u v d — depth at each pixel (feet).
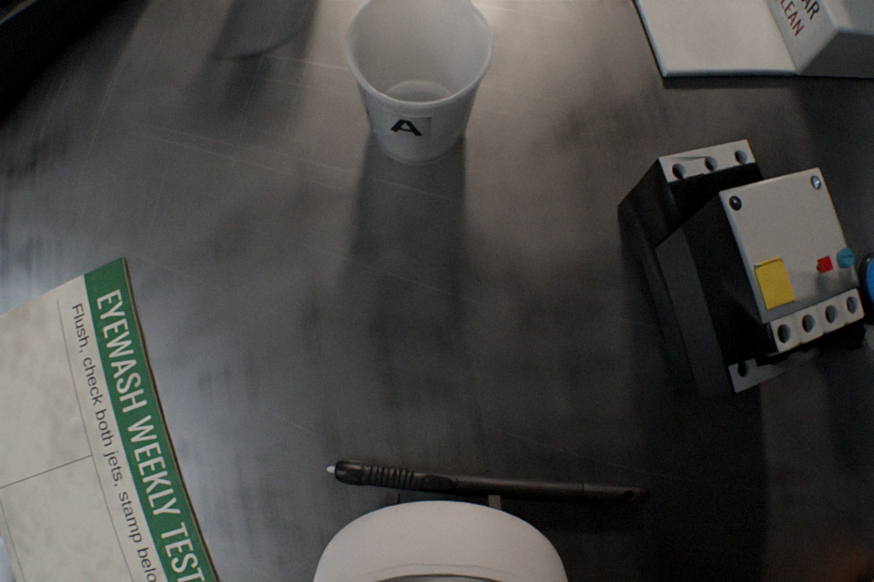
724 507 0.800
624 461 0.809
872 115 0.942
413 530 0.536
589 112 0.907
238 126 0.883
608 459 0.809
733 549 0.788
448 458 0.803
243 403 0.807
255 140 0.879
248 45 0.912
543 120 0.900
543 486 0.771
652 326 0.846
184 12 0.923
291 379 0.815
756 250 0.582
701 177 0.712
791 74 0.934
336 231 0.856
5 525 0.744
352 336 0.829
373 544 0.528
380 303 0.839
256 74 0.901
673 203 0.707
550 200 0.876
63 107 0.884
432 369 0.825
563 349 0.836
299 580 0.764
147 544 0.755
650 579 0.778
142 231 0.847
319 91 0.898
